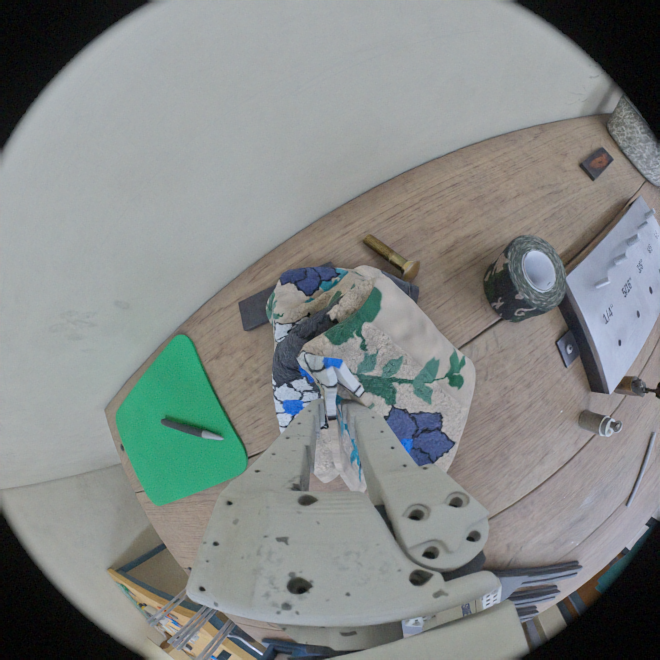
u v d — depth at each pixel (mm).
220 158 113
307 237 222
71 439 309
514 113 143
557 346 150
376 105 119
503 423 159
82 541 426
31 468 241
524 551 122
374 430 85
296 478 62
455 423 118
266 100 90
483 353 171
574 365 143
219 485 219
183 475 229
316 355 106
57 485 514
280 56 64
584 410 133
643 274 92
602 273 116
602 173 129
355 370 114
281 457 72
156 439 247
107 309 155
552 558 103
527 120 156
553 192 158
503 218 175
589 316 120
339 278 192
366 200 211
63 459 375
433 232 192
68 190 57
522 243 125
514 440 153
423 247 193
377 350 107
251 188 151
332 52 70
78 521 499
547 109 130
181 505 233
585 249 145
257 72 69
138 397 263
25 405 124
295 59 69
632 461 89
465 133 171
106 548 541
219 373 230
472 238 182
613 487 94
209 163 112
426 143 175
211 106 77
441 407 114
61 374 159
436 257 189
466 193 186
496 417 162
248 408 218
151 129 68
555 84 82
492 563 131
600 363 113
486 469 157
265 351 219
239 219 173
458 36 57
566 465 130
